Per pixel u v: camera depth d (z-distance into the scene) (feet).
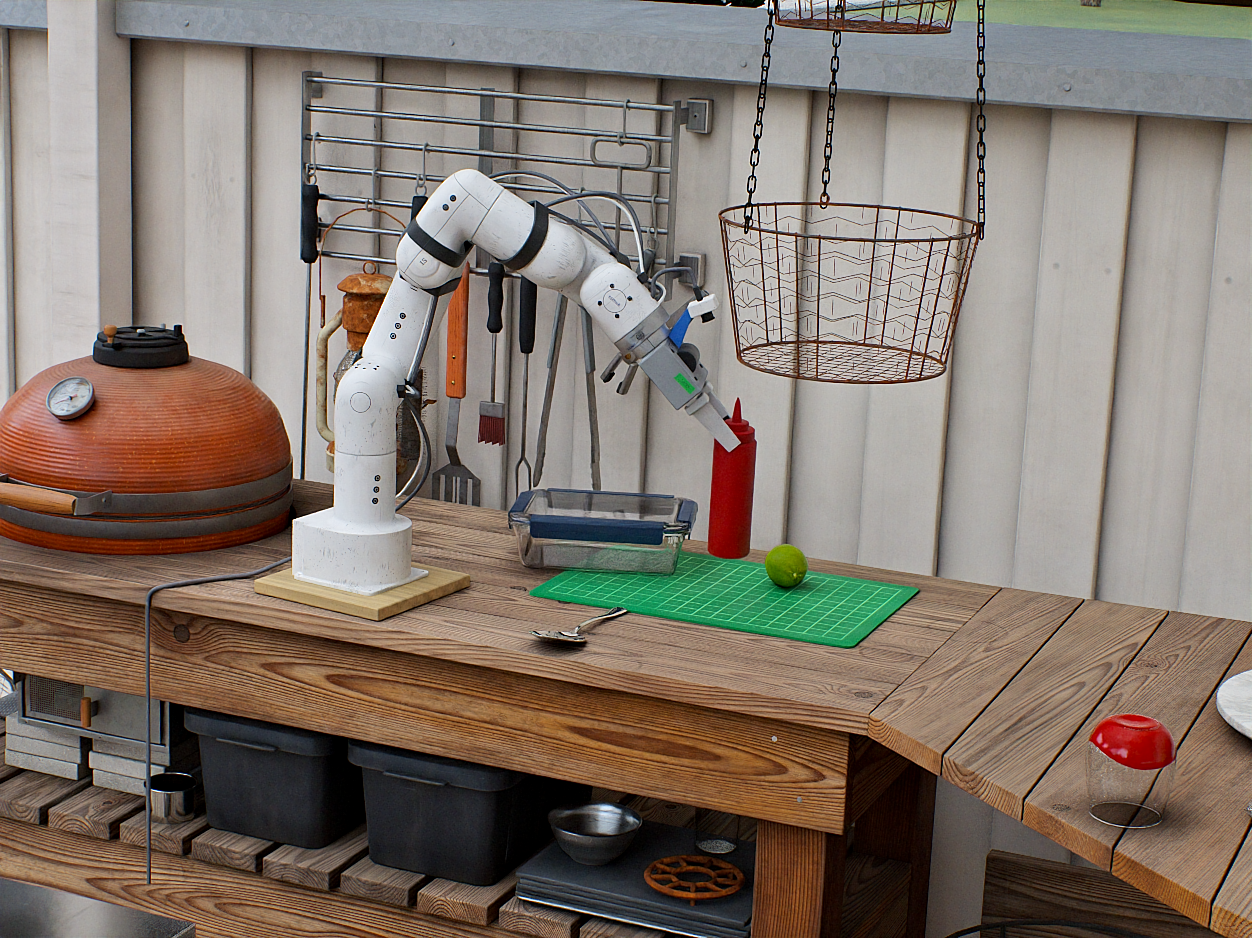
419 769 10.339
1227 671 9.943
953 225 11.307
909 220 11.387
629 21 12.009
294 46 12.337
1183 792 8.510
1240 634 10.381
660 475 12.250
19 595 10.817
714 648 9.884
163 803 10.963
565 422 12.403
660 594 10.558
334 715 10.274
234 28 12.455
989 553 11.638
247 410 11.201
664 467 12.232
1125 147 10.917
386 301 10.520
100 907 7.747
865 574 11.044
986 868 11.222
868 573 11.063
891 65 11.118
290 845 10.811
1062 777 8.604
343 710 10.250
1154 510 11.275
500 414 12.206
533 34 11.797
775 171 11.602
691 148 11.826
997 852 11.248
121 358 11.154
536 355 12.392
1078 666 9.855
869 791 9.710
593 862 10.374
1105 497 11.355
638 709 9.686
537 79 12.078
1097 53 11.117
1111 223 11.012
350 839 10.906
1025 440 11.379
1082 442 11.272
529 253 9.917
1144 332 11.125
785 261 11.674
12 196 13.490
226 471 10.985
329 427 12.887
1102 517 11.381
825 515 11.936
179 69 12.893
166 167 13.049
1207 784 8.597
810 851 9.617
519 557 11.077
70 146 12.797
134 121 13.071
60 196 12.887
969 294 11.418
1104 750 8.130
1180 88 10.623
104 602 10.637
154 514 10.855
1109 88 10.746
